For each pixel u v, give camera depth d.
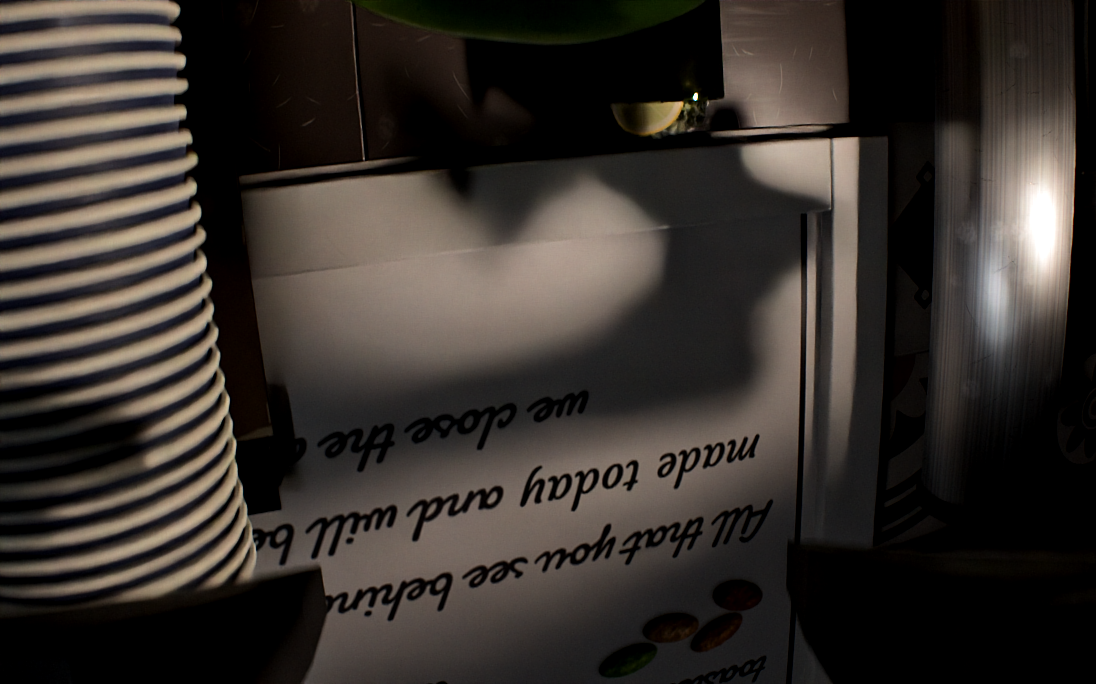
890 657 0.126
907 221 0.803
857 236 0.757
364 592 0.708
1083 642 0.092
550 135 0.662
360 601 0.709
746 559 0.819
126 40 0.184
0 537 0.185
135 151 0.187
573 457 0.738
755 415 0.785
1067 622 0.092
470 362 0.692
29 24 0.166
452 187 0.641
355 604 0.708
